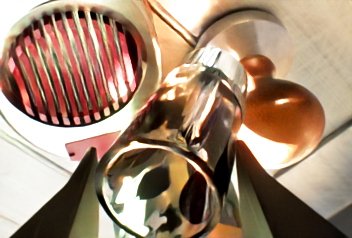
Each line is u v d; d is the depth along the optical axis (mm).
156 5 322
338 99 394
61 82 342
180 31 335
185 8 328
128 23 292
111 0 281
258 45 329
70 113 331
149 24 293
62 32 297
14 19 277
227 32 326
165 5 324
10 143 362
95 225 215
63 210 185
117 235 322
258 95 290
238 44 327
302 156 298
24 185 386
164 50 342
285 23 347
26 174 380
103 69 342
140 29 294
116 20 292
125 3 283
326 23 353
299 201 182
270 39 331
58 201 191
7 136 357
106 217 420
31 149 368
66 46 308
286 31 335
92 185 213
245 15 330
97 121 326
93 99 323
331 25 354
